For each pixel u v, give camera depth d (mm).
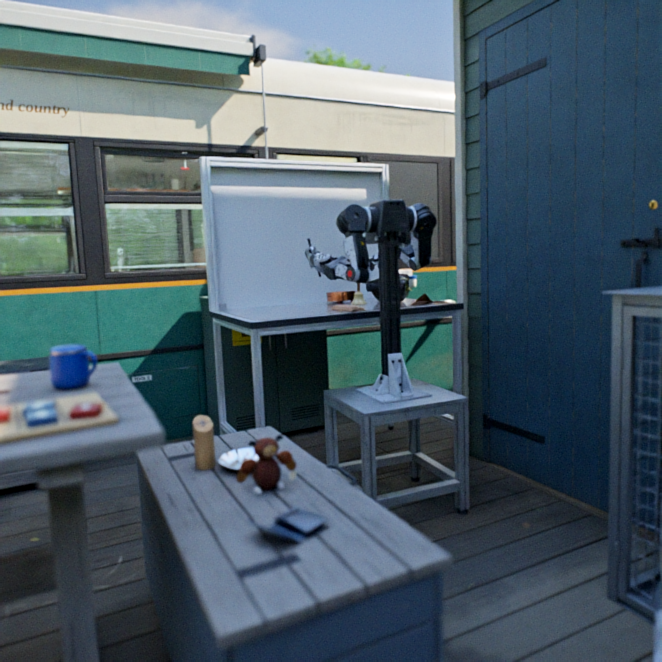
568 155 2130
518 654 1406
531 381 2398
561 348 2238
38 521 2269
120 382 1374
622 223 1952
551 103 2180
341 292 2881
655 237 1836
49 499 1101
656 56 1796
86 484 2640
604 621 1517
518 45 2303
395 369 2185
